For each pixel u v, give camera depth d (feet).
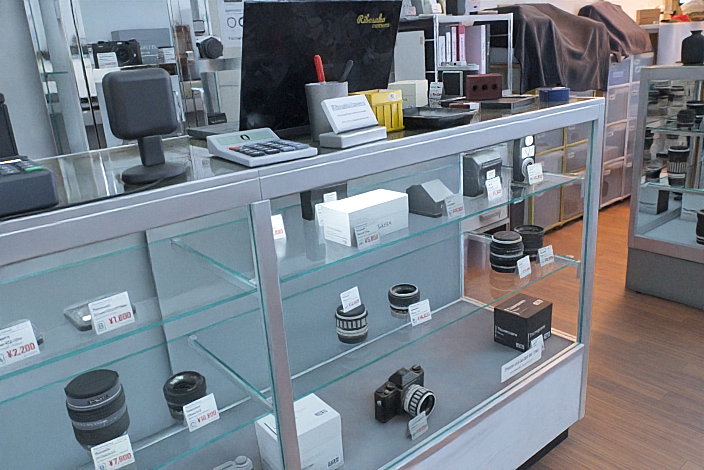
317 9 3.079
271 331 2.769
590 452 5.002
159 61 5.746
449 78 4.897
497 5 10.107
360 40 3.371
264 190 2.588
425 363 4.754
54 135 5.993
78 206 2.112
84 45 4.812
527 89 9.222
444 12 8.130
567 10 11.434
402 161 3.087
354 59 3.416
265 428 3.467
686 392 5.710
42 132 6.050
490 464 4.302
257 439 3.966
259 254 2.652
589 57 10.072
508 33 8.780
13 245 1.996
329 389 4.490
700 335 6.731
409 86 4.276
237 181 2.495
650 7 12.845
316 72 3.289
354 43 3.355
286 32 3.033
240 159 2.633
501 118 3.552
